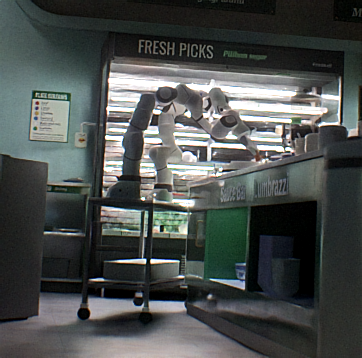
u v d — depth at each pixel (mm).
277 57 7705
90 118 8108
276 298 4032
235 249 5575
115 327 5015
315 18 8668
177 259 7294
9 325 4826
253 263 4476
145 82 8103
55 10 8185
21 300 5142
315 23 8660
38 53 8102
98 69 8188
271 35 8496
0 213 5018
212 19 8464
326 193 1917
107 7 8284
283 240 4293
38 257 5292
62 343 4199
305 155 3653
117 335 4638
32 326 4841
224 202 5099
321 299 1894
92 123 8077
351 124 8586
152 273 5640
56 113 8043
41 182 5344
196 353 4085
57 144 8017
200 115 5772
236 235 5589
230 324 4824
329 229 1883
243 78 8106
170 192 6383
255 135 7824
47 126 8010
